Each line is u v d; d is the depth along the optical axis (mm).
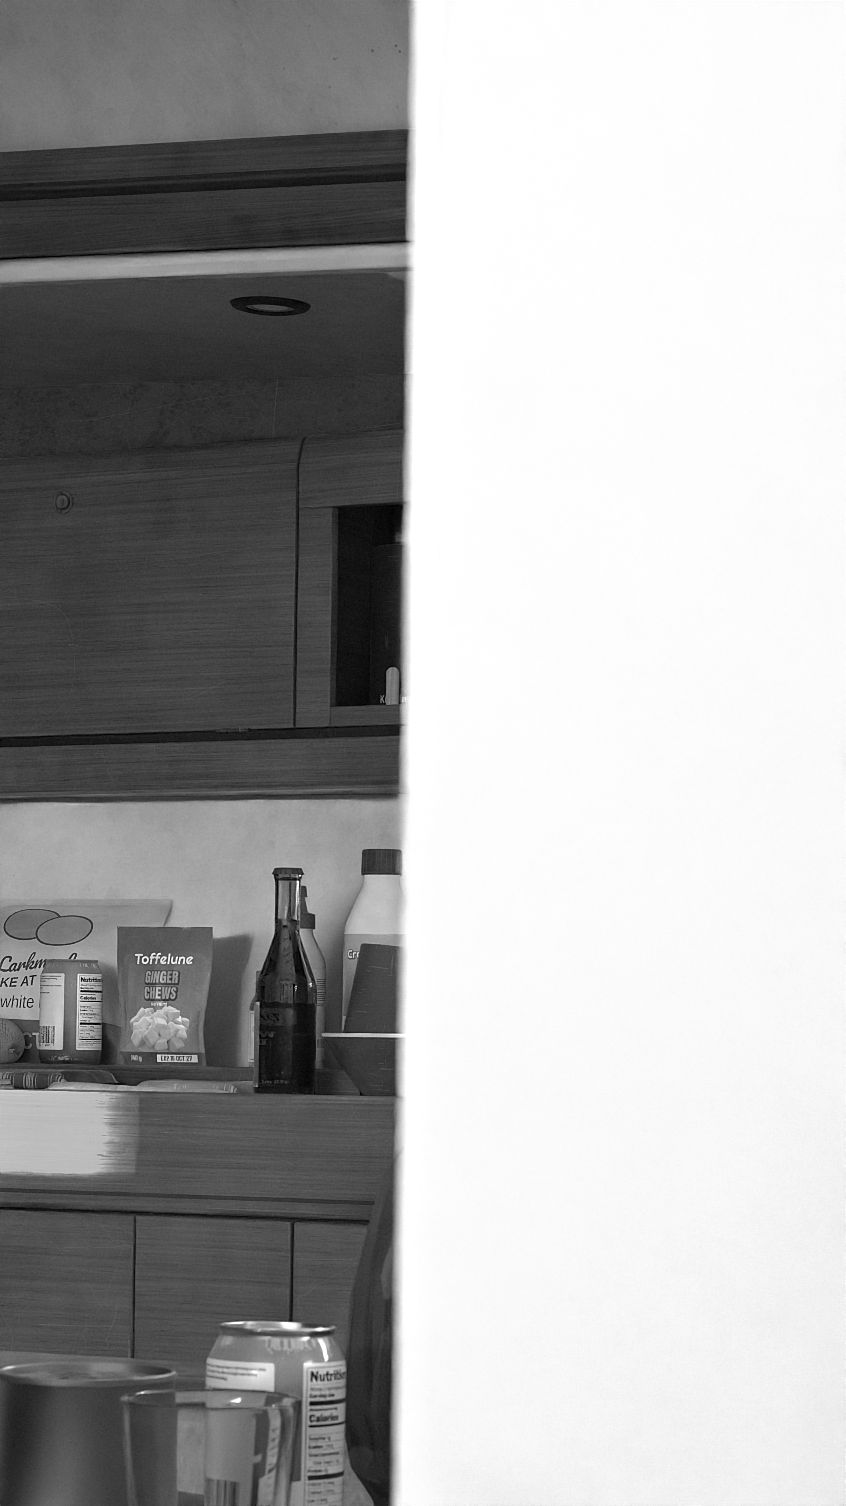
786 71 435
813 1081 423
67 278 3241
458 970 445
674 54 442
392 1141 2824
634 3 445
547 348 446
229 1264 2889
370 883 3502
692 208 439
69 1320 2953
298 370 3700
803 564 429
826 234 431
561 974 439
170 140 3206
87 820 3899
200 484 3714
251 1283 2878
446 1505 440
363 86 3113
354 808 3799
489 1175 441
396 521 3719
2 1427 1441
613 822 437
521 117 451
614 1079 435
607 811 438
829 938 424
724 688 432
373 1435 1795
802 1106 424
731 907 430
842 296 429
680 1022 431
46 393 3884
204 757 3687
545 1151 438
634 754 437
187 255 3182
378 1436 1788
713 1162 428
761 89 436
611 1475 431
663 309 440
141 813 3880
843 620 426
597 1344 433
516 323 449
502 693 446
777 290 433
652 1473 428
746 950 428
